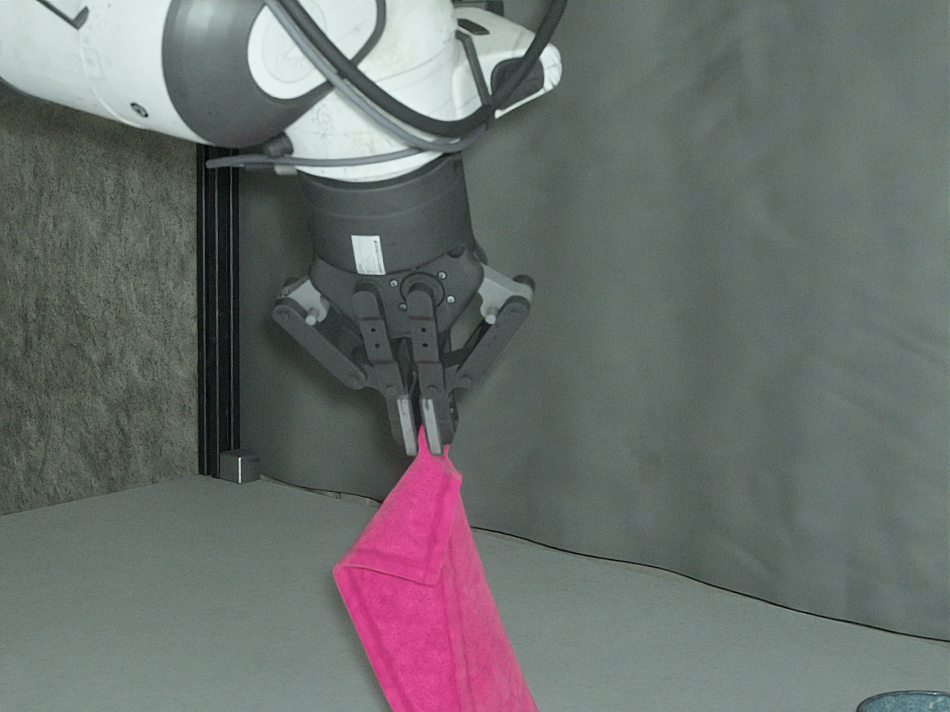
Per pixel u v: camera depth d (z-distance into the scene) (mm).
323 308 949
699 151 1560
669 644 1440
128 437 2161
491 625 1006
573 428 1667
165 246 2080
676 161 1577
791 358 1510
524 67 869
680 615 1510
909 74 1414
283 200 1874
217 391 1907
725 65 1530
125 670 1363
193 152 2033
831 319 1480
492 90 875
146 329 2118
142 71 739
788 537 1528
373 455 1848
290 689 1331
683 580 1721
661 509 1632
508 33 896
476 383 951
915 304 1433
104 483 2199
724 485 1574
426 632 991
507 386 1719
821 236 1478
